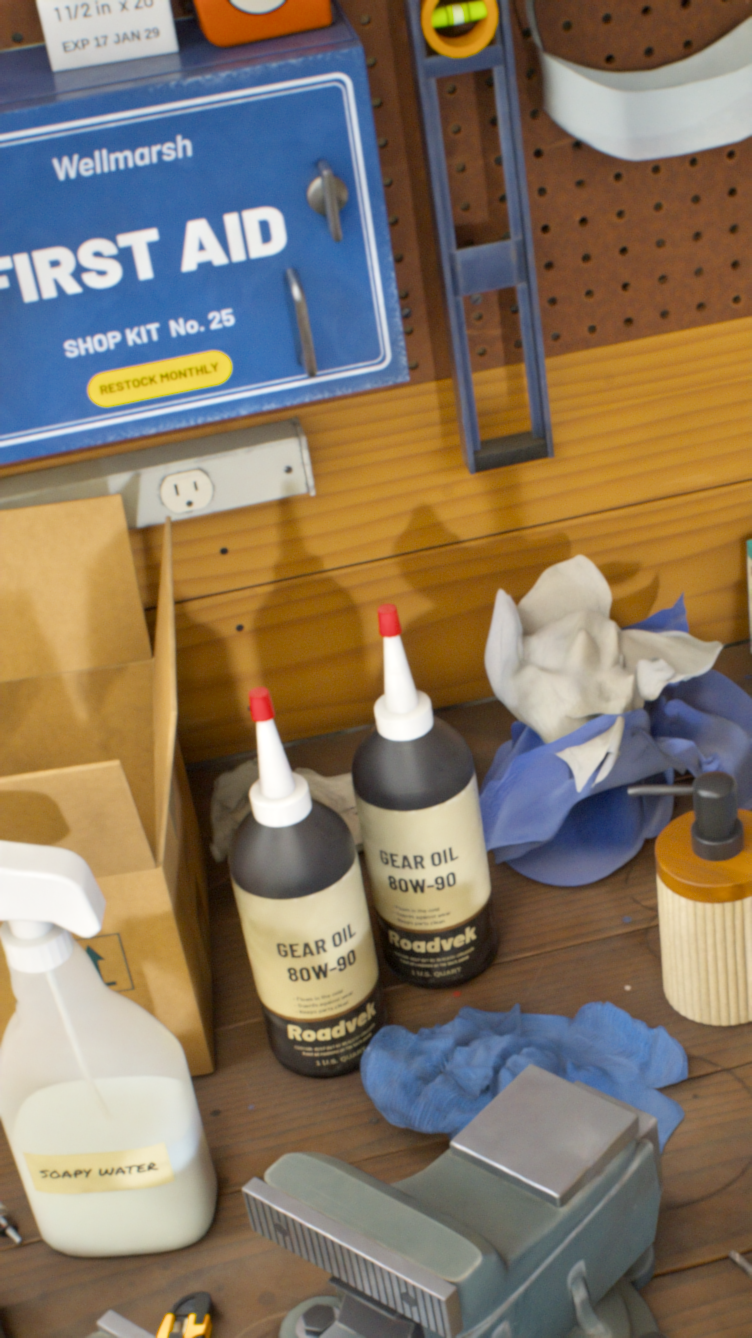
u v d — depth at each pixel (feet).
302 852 4.510
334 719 5.729
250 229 4.575
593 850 5.315
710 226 5.163
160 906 4.591
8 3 4.501
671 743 5.044
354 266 4.677
